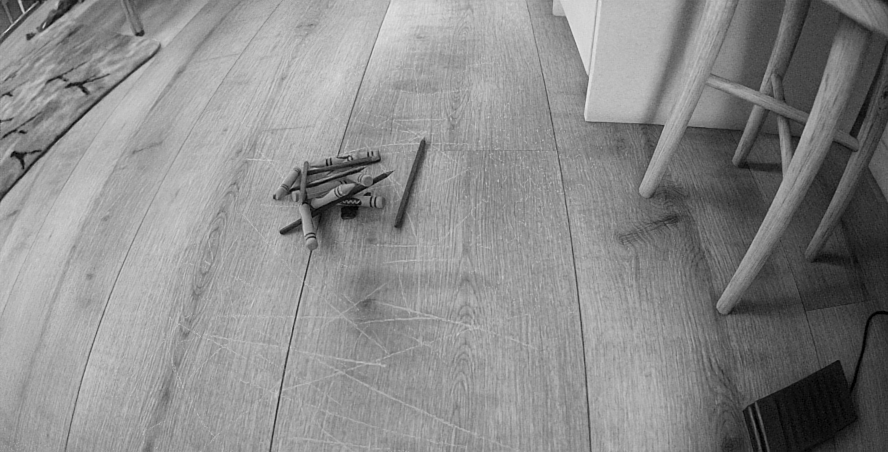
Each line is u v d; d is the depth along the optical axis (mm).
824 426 331
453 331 505
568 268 547
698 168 640
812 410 348
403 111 756
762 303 487
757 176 624
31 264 595
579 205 607
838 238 534
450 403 452
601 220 589
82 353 487
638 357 466
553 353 480
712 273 524
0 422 390
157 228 628
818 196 590
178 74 939
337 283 552
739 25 545
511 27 928
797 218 566
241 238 605
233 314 529
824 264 509
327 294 543
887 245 511
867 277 482
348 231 602
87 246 614
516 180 642
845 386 344
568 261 553
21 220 675
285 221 620
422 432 433
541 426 429
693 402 424
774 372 427
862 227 541
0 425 387
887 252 502
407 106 764
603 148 675
